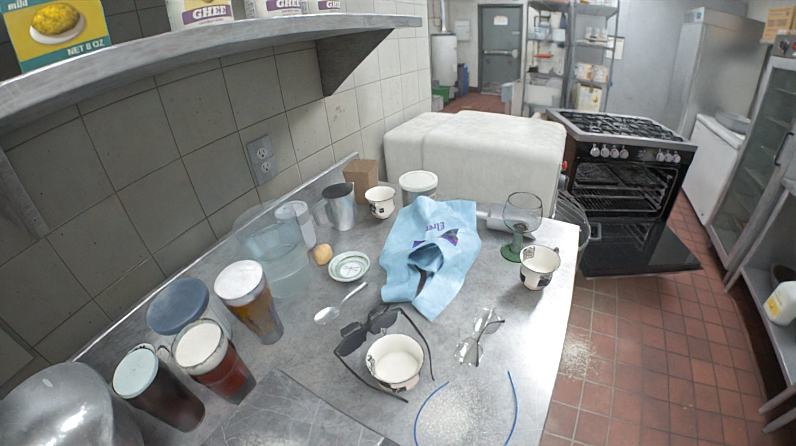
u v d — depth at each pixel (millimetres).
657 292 1564
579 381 1202
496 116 1134
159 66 283
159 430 344
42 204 285
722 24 1736
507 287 599
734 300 1368
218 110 554
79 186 338
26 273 269
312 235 728
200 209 576
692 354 1164
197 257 578
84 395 307
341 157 971
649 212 1762
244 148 643
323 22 400
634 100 3248
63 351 328
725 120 1897
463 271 620
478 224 789
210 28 258
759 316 1214
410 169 1095
